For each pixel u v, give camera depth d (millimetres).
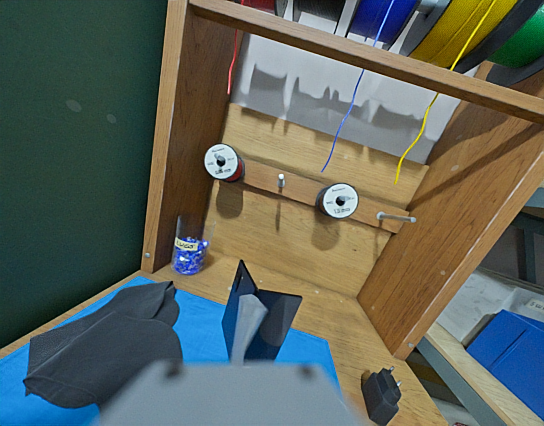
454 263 281
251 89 420
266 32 229
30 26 144
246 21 223
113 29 198
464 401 250
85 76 188
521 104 215
